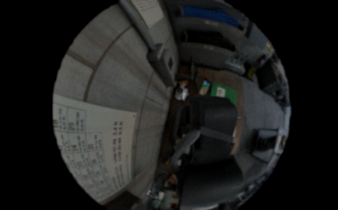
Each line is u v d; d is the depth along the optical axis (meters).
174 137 0.494
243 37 0.421
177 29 0.307
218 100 0.074
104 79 0.103
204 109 0.059
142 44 0.167
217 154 0.064
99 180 0.055
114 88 0.136
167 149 0.550
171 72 0.314
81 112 0.060
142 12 0.070
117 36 0.078
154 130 0.408
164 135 0.573
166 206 0.383
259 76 0.885
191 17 0.155
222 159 0.065
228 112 0.052
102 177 0.071
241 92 0.467
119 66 0.129
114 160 0.137
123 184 0.142
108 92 0.122
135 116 0.229
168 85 0.440
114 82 0.131
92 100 0.086
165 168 0.524
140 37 0.144
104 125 0.118
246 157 0.880
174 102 0.595
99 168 0.077
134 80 0.195
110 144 0.132
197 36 0.292
